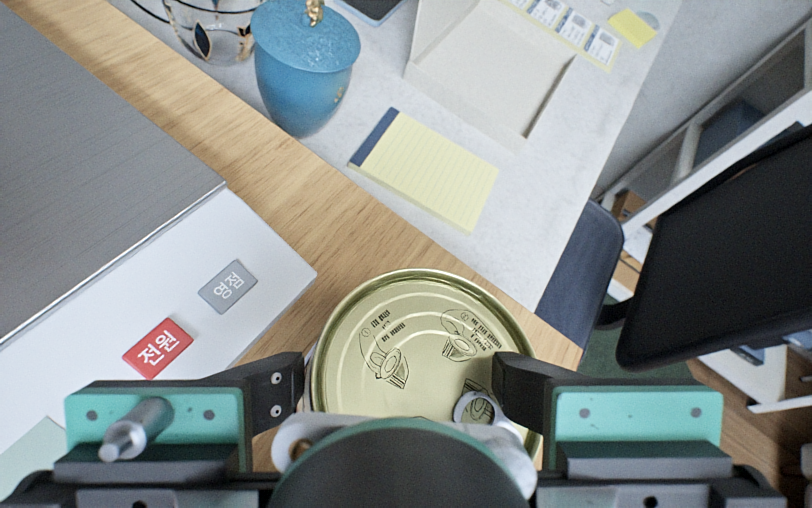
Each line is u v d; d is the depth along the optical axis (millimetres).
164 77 285
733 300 567
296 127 416
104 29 288
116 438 91
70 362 173
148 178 206
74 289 175
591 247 897
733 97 1177
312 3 343
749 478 103
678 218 836
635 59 756
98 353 179
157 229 197
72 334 176
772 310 504
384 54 553
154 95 276
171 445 107
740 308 548
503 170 521
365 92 510
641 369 625
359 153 452
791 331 461
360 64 530
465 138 526
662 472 103
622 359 668
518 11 707
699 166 1004
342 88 390
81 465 99
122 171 204
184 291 201
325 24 366
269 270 224
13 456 157
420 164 471
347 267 262
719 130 1142
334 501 62
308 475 73
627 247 1395
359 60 533
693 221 782
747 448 1351
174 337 190
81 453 103
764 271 555
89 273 179
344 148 461
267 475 104
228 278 208
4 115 199
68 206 189
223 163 269
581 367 1246
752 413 1423
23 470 157
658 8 890
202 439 108
